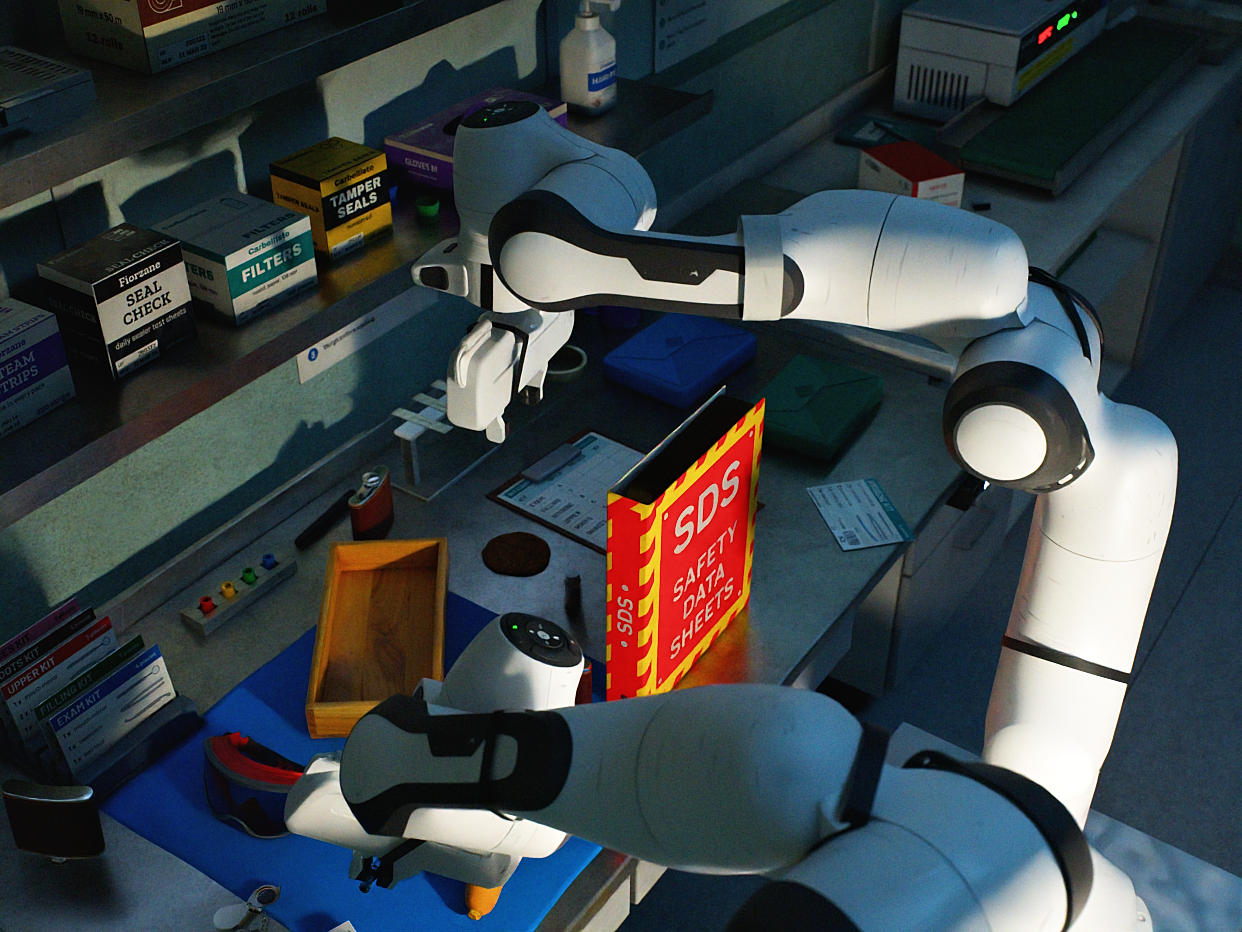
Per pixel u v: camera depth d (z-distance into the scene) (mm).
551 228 1132
